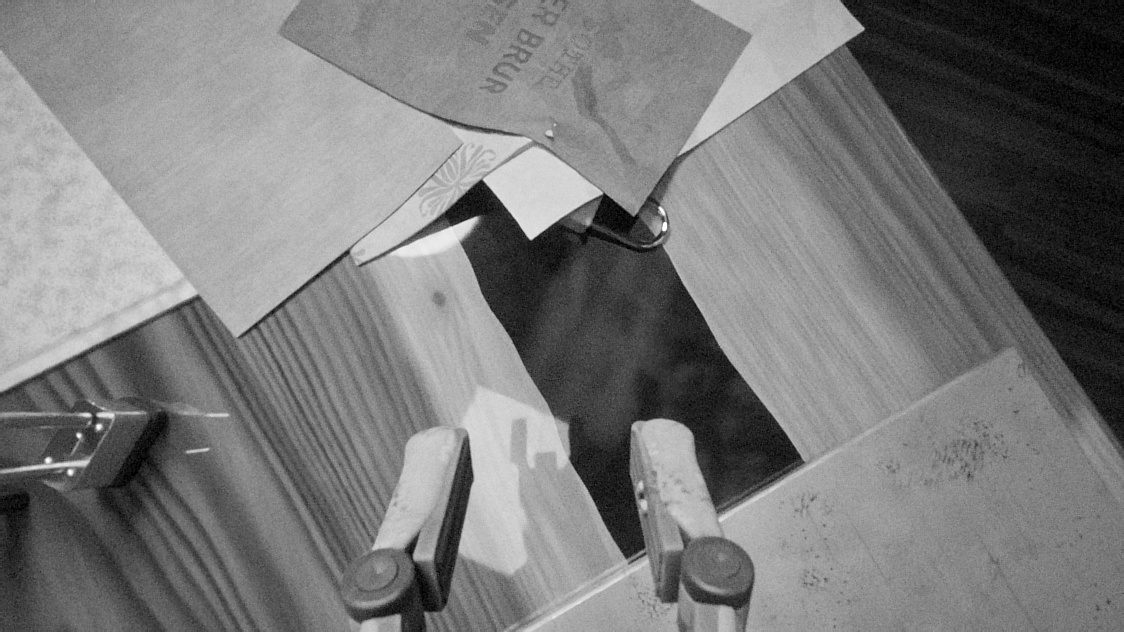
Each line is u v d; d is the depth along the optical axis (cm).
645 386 32.0
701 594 9.2
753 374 32.3
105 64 33.6
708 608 8.9
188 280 31.5
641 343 32.4
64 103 33.0
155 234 31.9
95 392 30.8
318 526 30.0
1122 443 109.4
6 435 30.2
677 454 12.0
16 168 32.4
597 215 33.6
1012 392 31.6
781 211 34.1
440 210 32.0
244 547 29.7
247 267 31.8
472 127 32.9
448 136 33.0
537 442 31.2
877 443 30.9
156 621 28.9
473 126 32.9
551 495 30.7
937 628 29.3
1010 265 114.9
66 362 31.0
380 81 34.1
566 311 32.5
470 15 35.2
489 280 32.7
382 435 30.9
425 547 10.1
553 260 33.0
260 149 33.0
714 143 34.7
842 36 36.2
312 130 33.6
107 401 28.3
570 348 32.2
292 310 32.0
